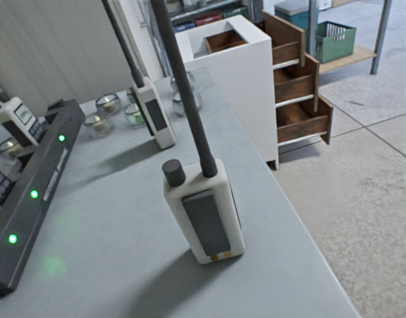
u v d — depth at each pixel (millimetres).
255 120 1339
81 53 750
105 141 561
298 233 288
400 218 1177
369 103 1893
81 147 566
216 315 244
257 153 410
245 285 259
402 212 1197
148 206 377
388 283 992
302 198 1390
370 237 1143
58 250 353
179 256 302
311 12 1759
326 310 226
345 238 1167
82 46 740
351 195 1331
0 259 310
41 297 304
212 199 205
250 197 344
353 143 1617
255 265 272
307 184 1454
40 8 667
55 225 393
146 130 555
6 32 683
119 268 309
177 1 3997
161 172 431
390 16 3120
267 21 1498
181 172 205
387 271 1025
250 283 259
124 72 808
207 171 204
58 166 492
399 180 1332
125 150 512
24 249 352
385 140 1571
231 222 240
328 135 1466
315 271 253
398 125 1645
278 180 1529
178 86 159
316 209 1317
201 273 280
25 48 714
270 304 241
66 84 795
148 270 297
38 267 339
